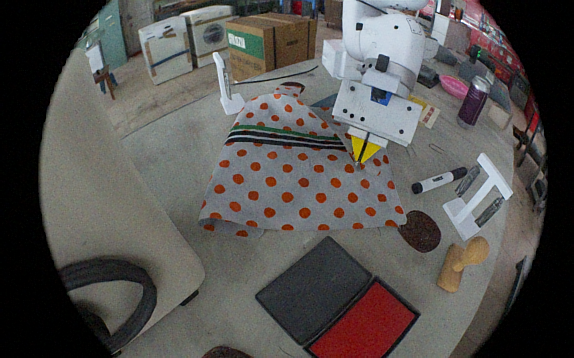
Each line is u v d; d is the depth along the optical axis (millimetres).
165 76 2595
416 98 487
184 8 4074
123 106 2299
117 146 93
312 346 173
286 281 227
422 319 193
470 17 3260
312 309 207
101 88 2703
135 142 377
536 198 1283
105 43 2898
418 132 412
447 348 159
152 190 303
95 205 77
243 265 240
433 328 183
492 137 433
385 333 177
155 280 136
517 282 827
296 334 189
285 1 5424
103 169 77
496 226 265
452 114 479
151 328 177
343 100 287
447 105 508
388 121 269
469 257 182
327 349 170
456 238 259
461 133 426
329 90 503
